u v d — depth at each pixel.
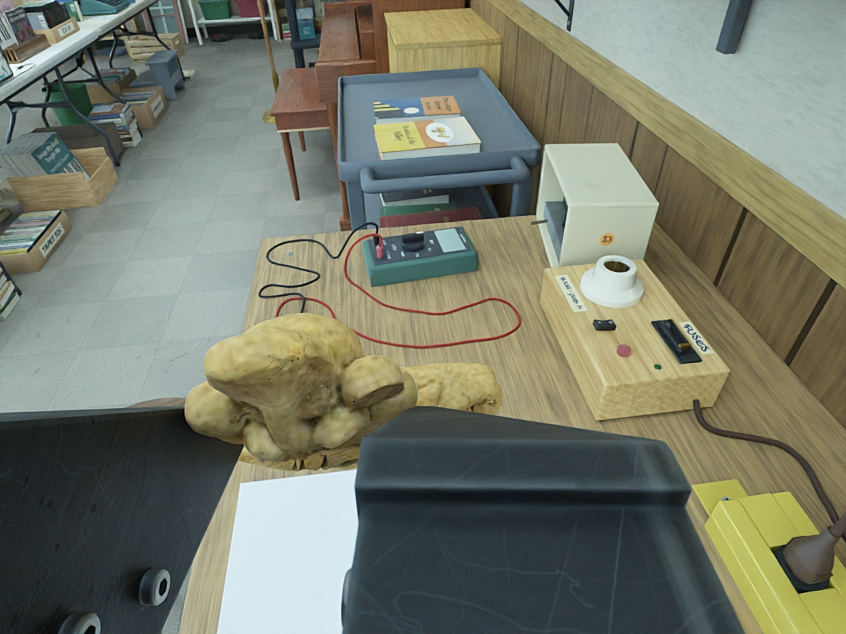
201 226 2.689
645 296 0.611
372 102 1.504
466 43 1.643
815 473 0.493
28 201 2.836
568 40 1.126
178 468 0.101
